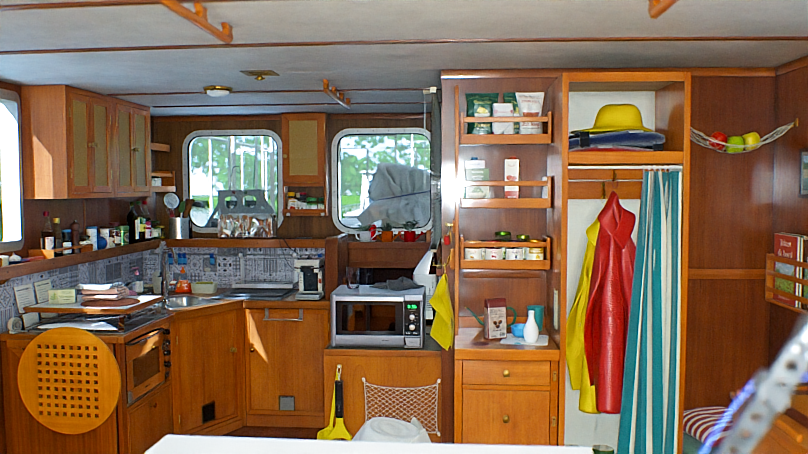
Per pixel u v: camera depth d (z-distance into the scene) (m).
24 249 3.580
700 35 2.437
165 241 4.922
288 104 4.441
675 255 2.718
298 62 2.979
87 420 3.281
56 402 3.288
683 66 3.070
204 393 4.173
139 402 3.536
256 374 4.432
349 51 2.744
